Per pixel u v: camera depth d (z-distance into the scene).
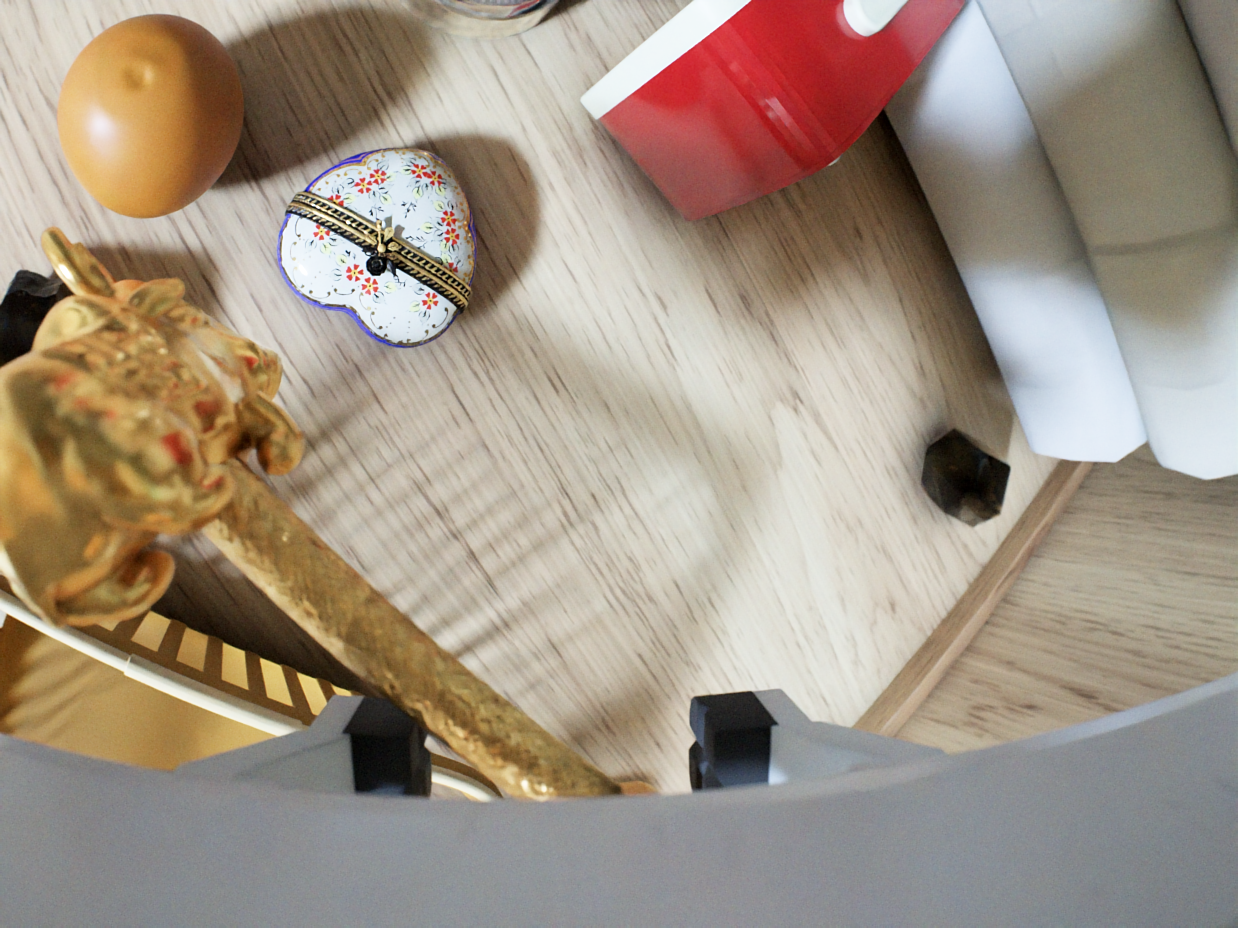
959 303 0.330
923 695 0.283
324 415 0.199
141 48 0.137
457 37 0.225
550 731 0.222
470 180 0.225
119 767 0.052
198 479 0.071
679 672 0.246
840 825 0.052
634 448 0.244
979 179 0.276
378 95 0.212
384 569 0.203
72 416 0.062
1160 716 0.062
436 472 0.213
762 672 0.262
